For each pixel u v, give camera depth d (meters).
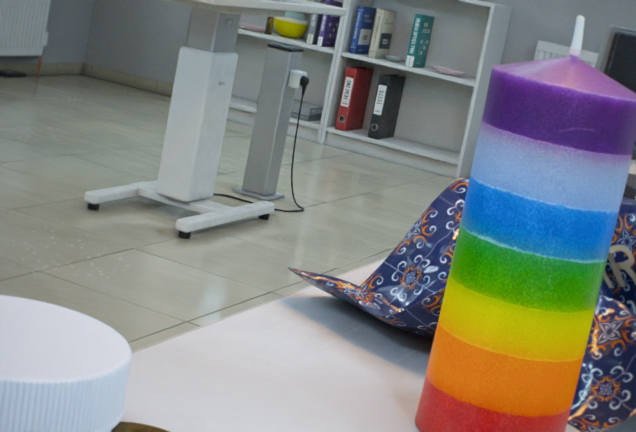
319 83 6.665
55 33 6.962
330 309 0.643
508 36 6.254
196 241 3.919
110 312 3.056
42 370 0.222
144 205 4.267
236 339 0.566
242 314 0.605
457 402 0.478
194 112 4.082
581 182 0.455
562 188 0.455
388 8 6.463
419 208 5.185
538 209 0.457
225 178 5.014
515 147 0.459
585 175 0.455
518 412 0.472
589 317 0.479
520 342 0.467
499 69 0.468
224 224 4.222
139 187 4.247
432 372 0.492
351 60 6.439
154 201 4.358
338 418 0.493
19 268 3.260
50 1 6.679
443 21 6.352
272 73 4.687
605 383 0.557
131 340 2.885
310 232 4.356
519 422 0.473
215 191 4.727
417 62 6.234
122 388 0.236
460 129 6.378
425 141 6.461
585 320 0.477
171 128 4.123
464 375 0.476
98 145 5.187
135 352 0.522
